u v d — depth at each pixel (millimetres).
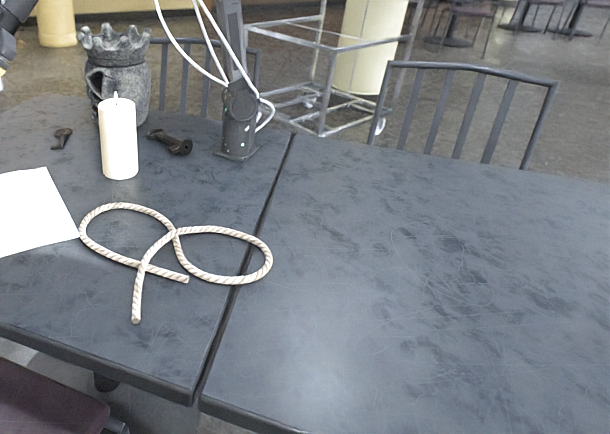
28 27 5649
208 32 5638
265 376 494
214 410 473
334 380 491
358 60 3179
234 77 865
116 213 766
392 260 673
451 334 551
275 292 608
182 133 1069
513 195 850
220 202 804
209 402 470
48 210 760
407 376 498
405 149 2726
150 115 1166
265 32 2560
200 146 1008
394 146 2761
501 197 843
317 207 797
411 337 546
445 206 810
